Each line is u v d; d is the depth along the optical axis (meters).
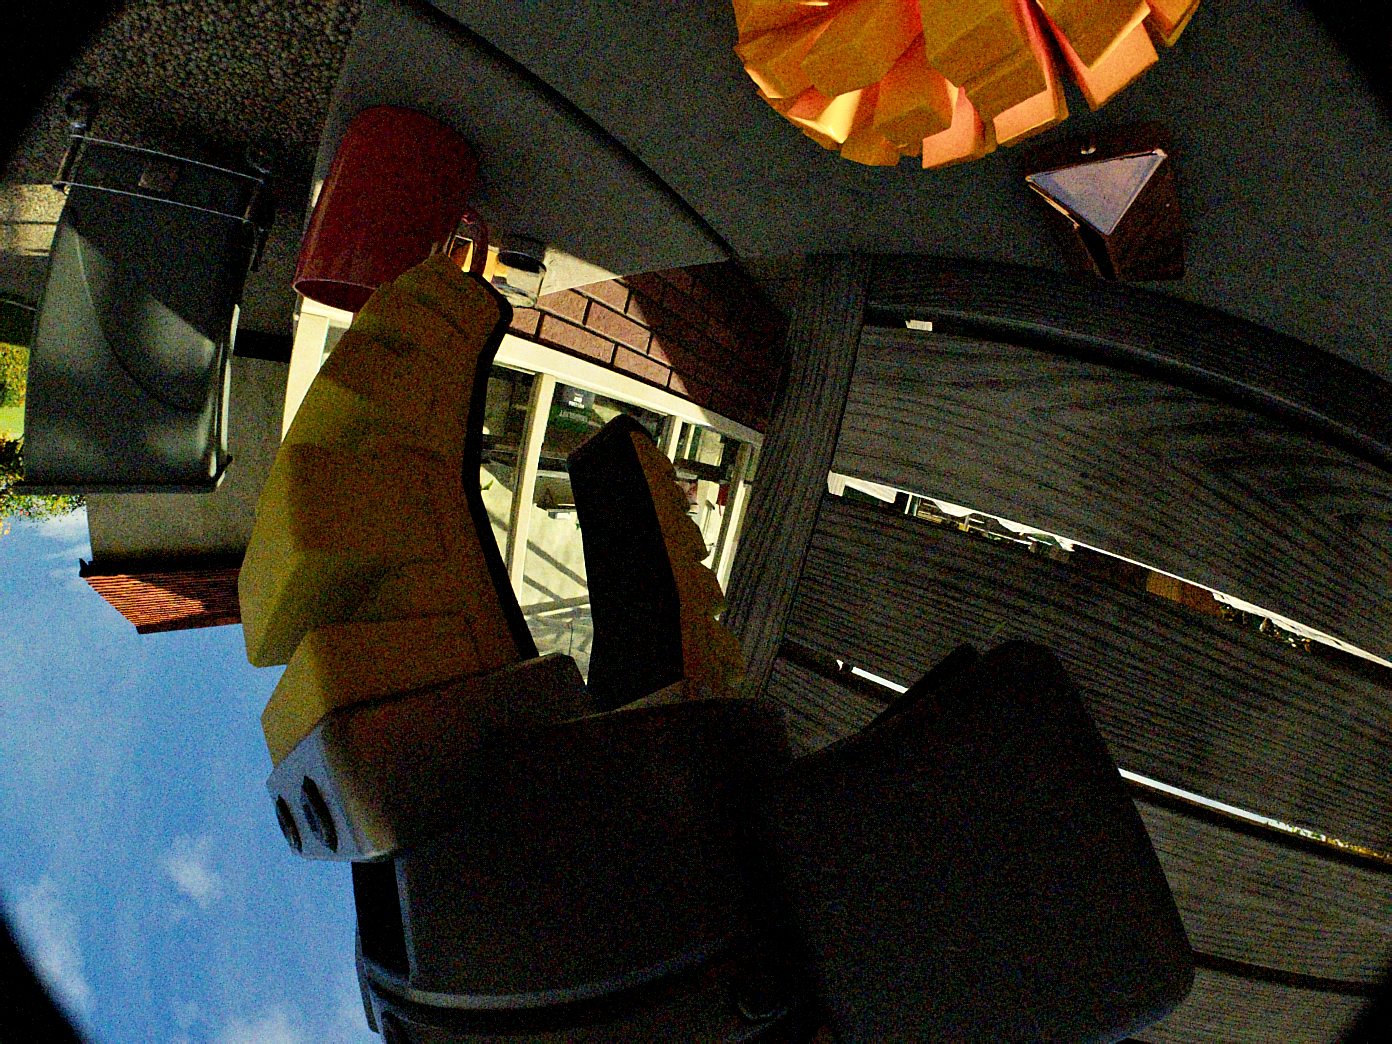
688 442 3.639
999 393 0.177
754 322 1.371
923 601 0.205
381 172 0.109
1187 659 0.123
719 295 1.170
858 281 0.214
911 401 0.204
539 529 3.262
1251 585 0.103
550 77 0.097
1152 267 0.088
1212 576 0.116
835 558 0.233
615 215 0.208
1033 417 0.168
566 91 0.105
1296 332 0.067
